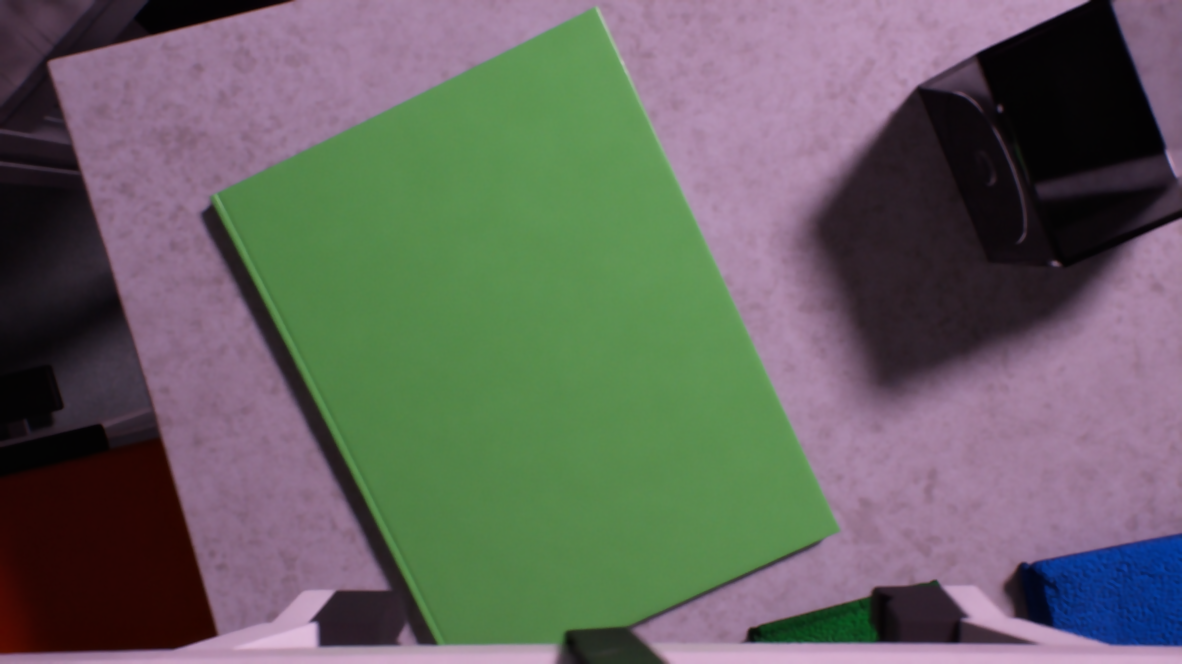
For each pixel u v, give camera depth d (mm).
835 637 448
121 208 455
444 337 447
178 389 463
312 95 448
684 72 442
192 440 465
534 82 434
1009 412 453
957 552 460
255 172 452
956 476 457
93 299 1373
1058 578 443
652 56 442
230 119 450
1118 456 454
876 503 459
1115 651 114
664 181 437
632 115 435
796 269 449
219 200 444
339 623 152
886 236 447
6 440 1338
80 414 1390
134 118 451
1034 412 453
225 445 465
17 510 734
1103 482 455
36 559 734
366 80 446
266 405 462
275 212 443
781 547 452
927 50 438
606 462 450
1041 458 455
